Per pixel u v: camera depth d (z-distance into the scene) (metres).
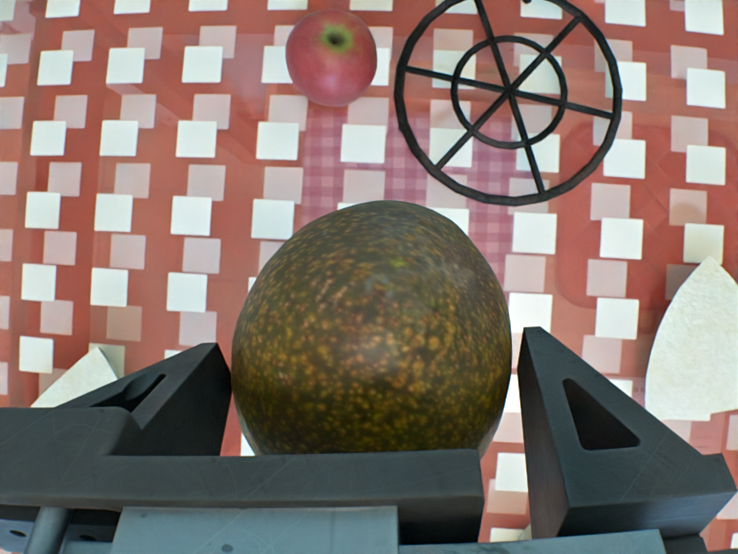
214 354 0.129
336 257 0.112
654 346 0.385
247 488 0.074
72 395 0.412
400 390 0.105
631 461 0.096
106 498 0.074
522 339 0.127
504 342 0.121
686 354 0.379
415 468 0.074
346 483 0.073
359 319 0.104
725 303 0.375
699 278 0.381
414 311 0.105
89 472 0.077
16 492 0.075
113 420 0.084
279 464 0.076
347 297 0.106
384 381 0.104
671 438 0.099
